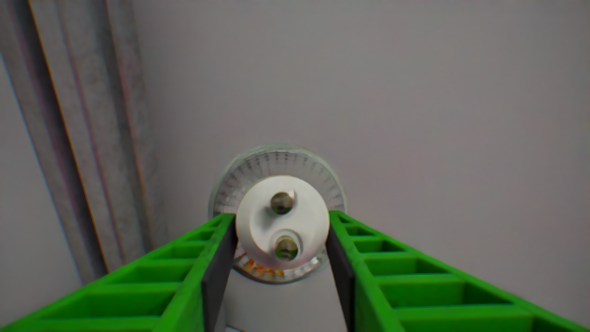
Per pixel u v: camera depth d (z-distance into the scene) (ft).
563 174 0.461
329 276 0.690
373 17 0.448
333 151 0.557
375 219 0.592
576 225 0.487
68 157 0.597
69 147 0.595
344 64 0.488
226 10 0.507
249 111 0.574
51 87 0.541
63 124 0.575
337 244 0.260
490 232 0.534
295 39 0.494
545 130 0.444
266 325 0.835
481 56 0.429
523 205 0.498
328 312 0.741
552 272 0.531
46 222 0.644
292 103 0.542
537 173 0.471
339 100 0.514
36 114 0.546
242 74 0.546
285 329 0.818
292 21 0.484
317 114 0.536
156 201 0.717
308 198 0.283
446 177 0.516
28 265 0.629
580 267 0.513
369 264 0.228
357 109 0.512
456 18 0.419
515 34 0.407
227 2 0.501
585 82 0.407
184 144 0.653
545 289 0.548
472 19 0.414
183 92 0.599
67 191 0.616
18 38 0.485
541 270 0.536
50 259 0.670
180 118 0.627
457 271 0.204
